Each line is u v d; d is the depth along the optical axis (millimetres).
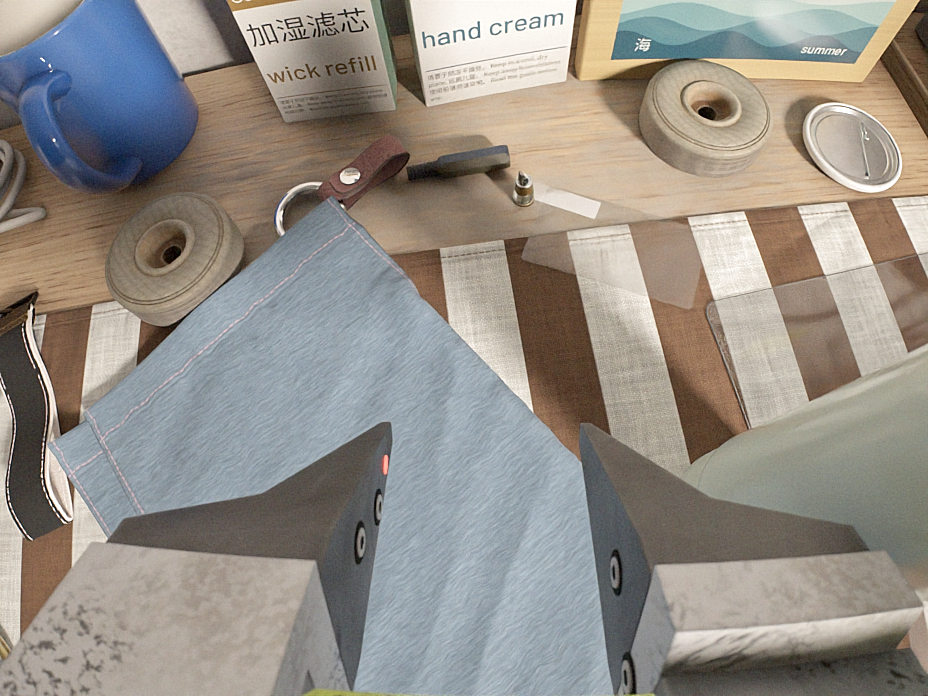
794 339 212
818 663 65
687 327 217
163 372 219
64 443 206
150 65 222
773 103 258
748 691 63
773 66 254
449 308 226
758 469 126
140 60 215
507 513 193
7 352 220
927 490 68
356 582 96
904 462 74
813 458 101
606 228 235
